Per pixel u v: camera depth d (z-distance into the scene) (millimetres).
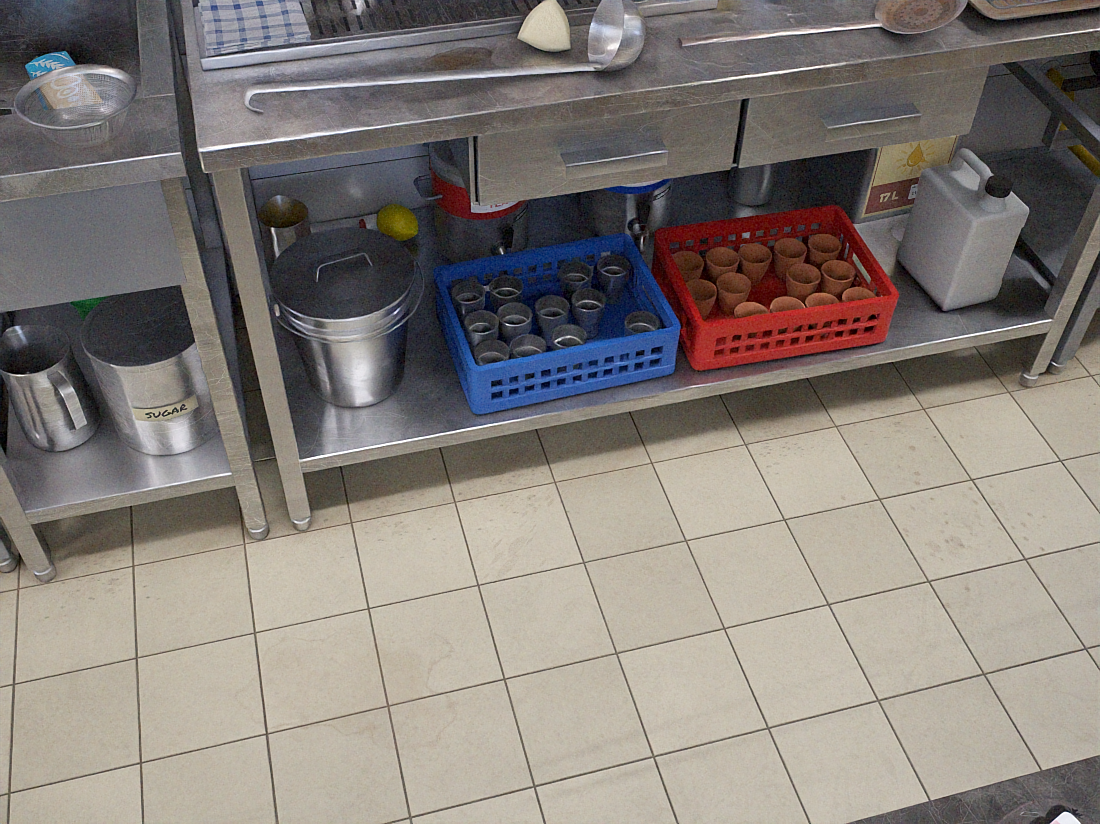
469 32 1786
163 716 1949
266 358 1886
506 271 2381
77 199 1596
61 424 2035
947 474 2344
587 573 2165
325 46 1740
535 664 2029
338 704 1970
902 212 2595
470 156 1740
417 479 2311
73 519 2228
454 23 1783
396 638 2060
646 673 2020
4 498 1949
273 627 2072
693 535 2227
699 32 1820
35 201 1581
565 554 2192
